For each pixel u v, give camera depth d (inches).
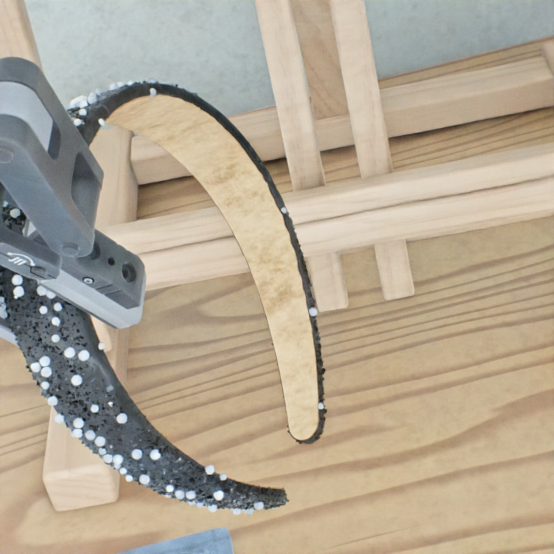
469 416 24.10
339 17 23.64
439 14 33.85
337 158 31.24
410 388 24.93
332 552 22.30
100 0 32.41
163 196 31.37
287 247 21.44
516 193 22.91
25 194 14.65
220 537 22.79
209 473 18.35
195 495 18.77
